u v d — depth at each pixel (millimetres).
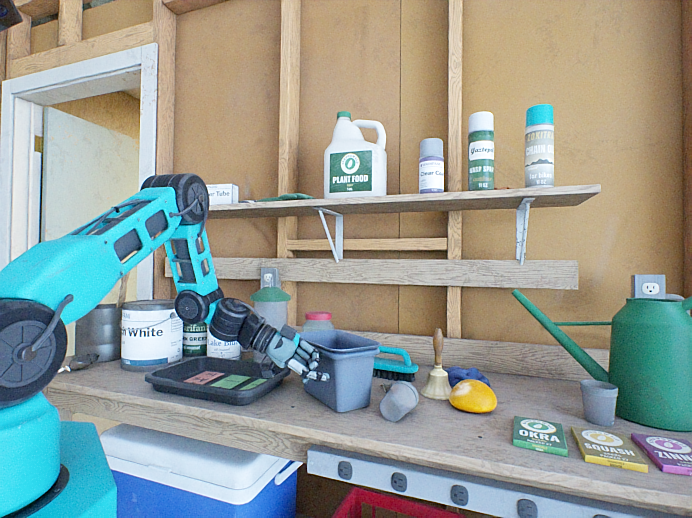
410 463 704
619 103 1089
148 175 1571
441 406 829
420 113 1289
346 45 1390
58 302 462
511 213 1182
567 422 751
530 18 1176
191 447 1028
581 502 594
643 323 749
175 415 907
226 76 1576
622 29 1091
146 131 1581
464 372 974
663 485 539
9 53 1956
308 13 1448
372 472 703
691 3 987
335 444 762
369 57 1358
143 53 1597
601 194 1099
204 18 1624
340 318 1374
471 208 1099
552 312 1136
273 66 1497
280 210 1188
